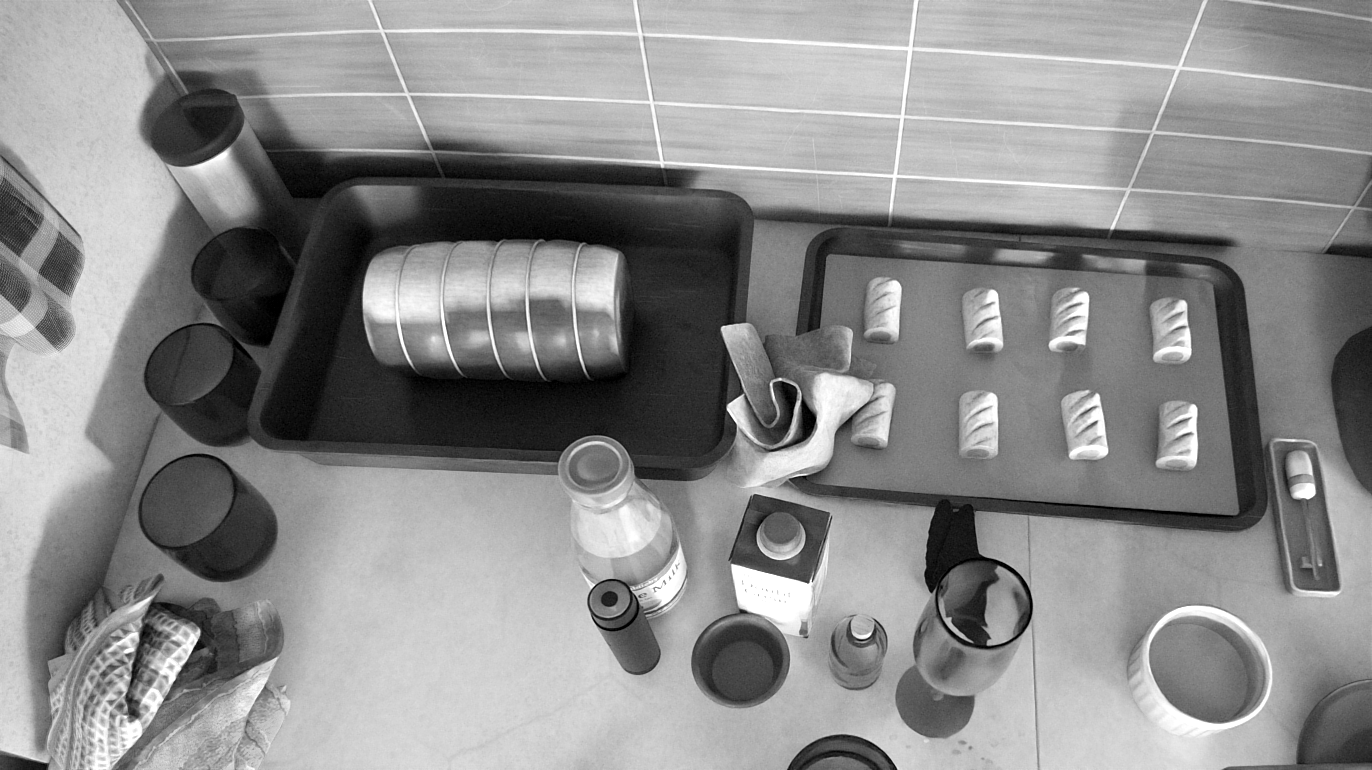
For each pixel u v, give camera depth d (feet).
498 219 2.815
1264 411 2.715
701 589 2.457
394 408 2.648
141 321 2.523
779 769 2.275
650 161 2.762
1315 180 2.678
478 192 2.737
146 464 2.568
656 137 2.679
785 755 2.289
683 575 2.363
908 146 2.661
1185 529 2.558
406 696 2.327
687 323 2.788
